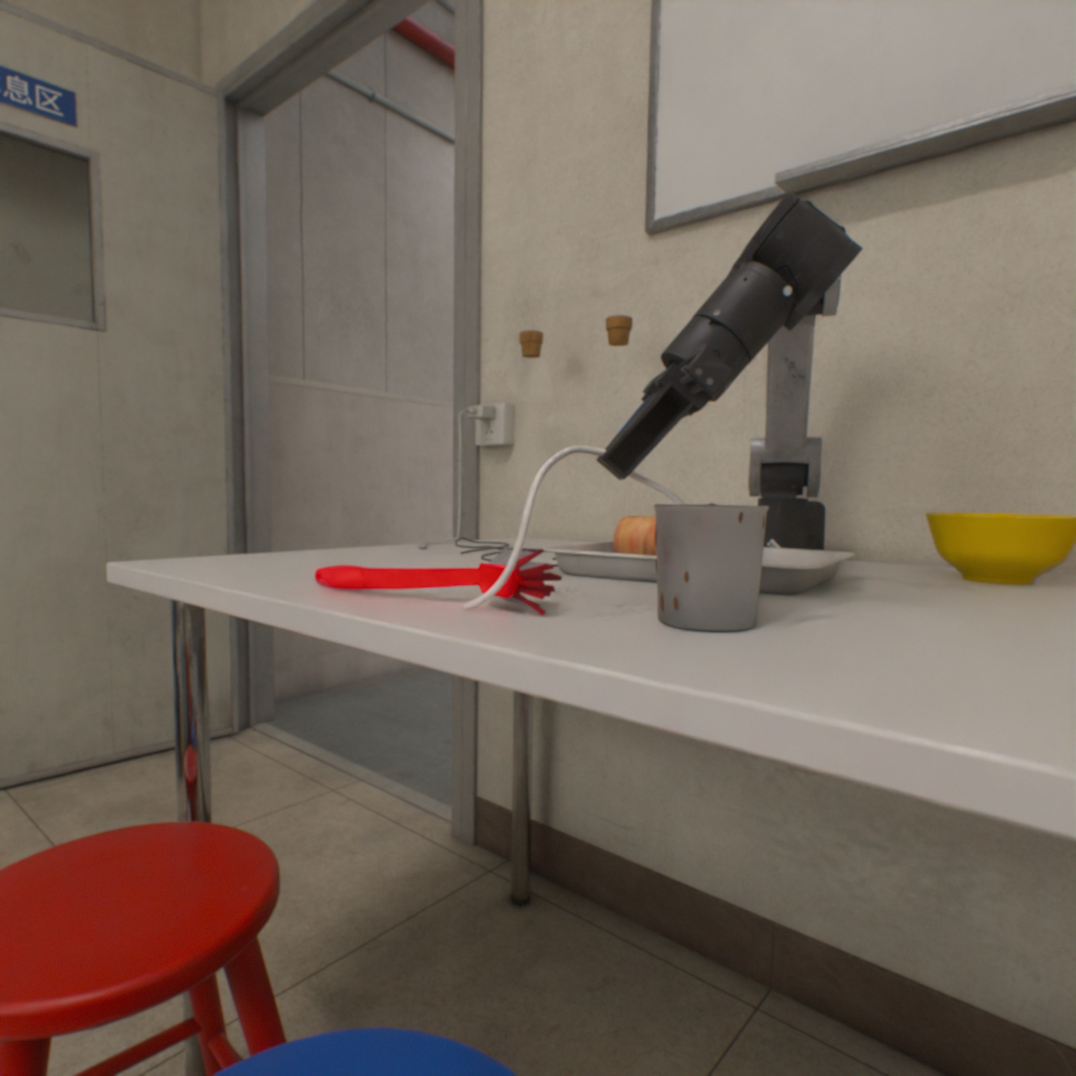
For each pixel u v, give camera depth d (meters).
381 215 2.864
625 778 1.322
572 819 1.414
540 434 1.413
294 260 2.584
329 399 2.737
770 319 0.509
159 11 2.180
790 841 1.116
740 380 1.128
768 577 0.640
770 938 1.144
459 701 1.603
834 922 1.077
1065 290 0.849
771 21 1.052
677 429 1.208
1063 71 0.830
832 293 0.721
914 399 0.964
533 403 1.421
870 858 1.037
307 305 2.637
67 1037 1.029
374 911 1.348
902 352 0.971
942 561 0.953
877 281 0.987
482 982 1.157
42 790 1.865
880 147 0.919
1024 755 0.247
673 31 1.158
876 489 1.003
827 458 1.045
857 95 0.979
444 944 1.253
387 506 2.989
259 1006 0.637
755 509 0.453
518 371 1.442
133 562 0.844
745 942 1.174
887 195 0.972
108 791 1.864
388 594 0.611
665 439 1.225
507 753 1.526
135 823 1.689
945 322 0.935
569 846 1.418
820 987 1.093
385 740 2.275
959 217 0.917
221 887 0.657
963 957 0.963
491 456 1.508
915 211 0.951
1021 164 0.871
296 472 2.649
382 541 2.981
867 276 0.995
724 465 1.154
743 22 1.080
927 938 0.992
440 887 1.433
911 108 0.936
